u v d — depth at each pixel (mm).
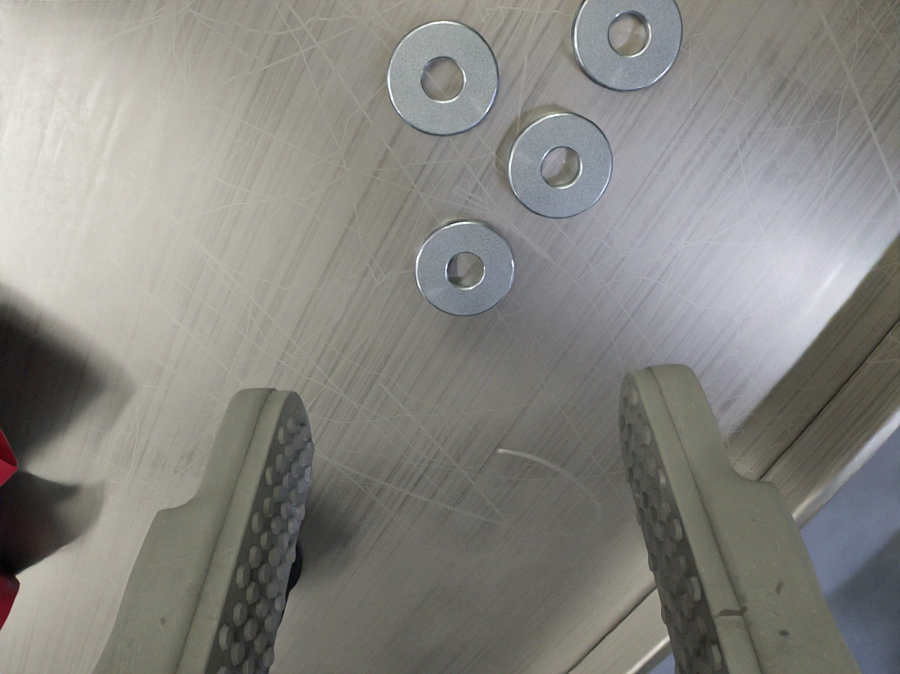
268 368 157
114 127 129
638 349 158
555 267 147
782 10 123
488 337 155
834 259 148
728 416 168
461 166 136
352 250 144
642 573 194
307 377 158
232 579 73
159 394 159
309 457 110
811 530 1276
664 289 151
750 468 177
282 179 136
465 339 155
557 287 149
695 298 152
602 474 175
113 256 142
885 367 153
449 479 174
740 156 137
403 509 178
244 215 139
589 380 161
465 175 137
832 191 141
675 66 128
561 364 159
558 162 136
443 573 190
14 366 154
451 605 197
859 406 156
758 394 165
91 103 127
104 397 159
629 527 185
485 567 190
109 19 119
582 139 131
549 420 166
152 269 144
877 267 150
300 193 137
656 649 183
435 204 140
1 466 136
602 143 132
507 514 180
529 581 193
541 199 137
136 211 138
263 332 152
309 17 121
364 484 174
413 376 159
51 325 149
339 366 157
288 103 129
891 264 149
